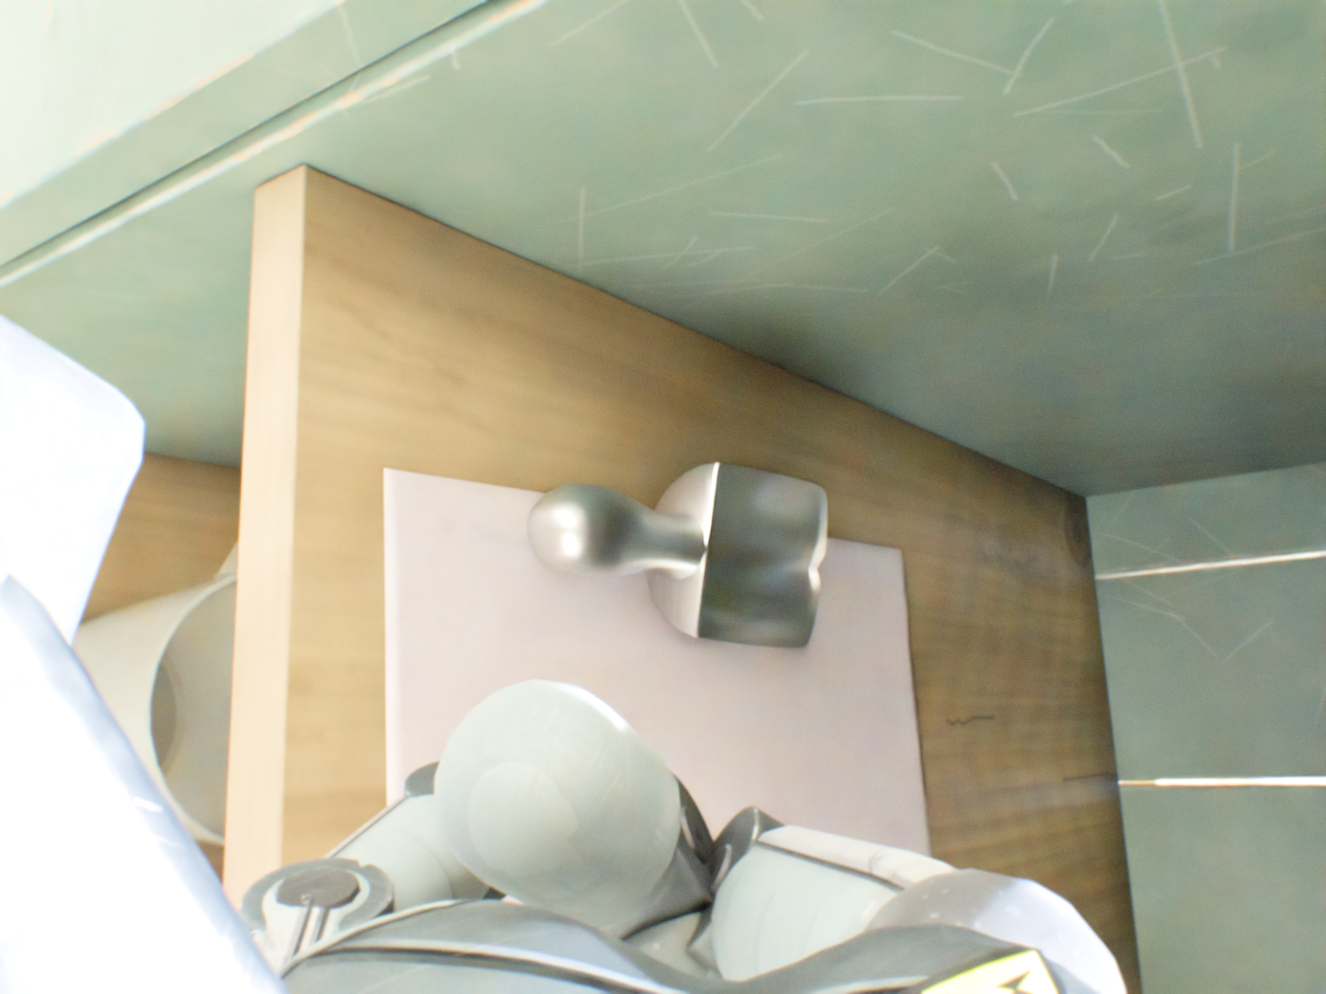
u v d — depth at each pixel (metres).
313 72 0.232
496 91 0.234
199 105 0.242
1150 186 0.286
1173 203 0.296
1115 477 0.623
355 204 0.270
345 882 0.146
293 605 0.239
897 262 0.327
